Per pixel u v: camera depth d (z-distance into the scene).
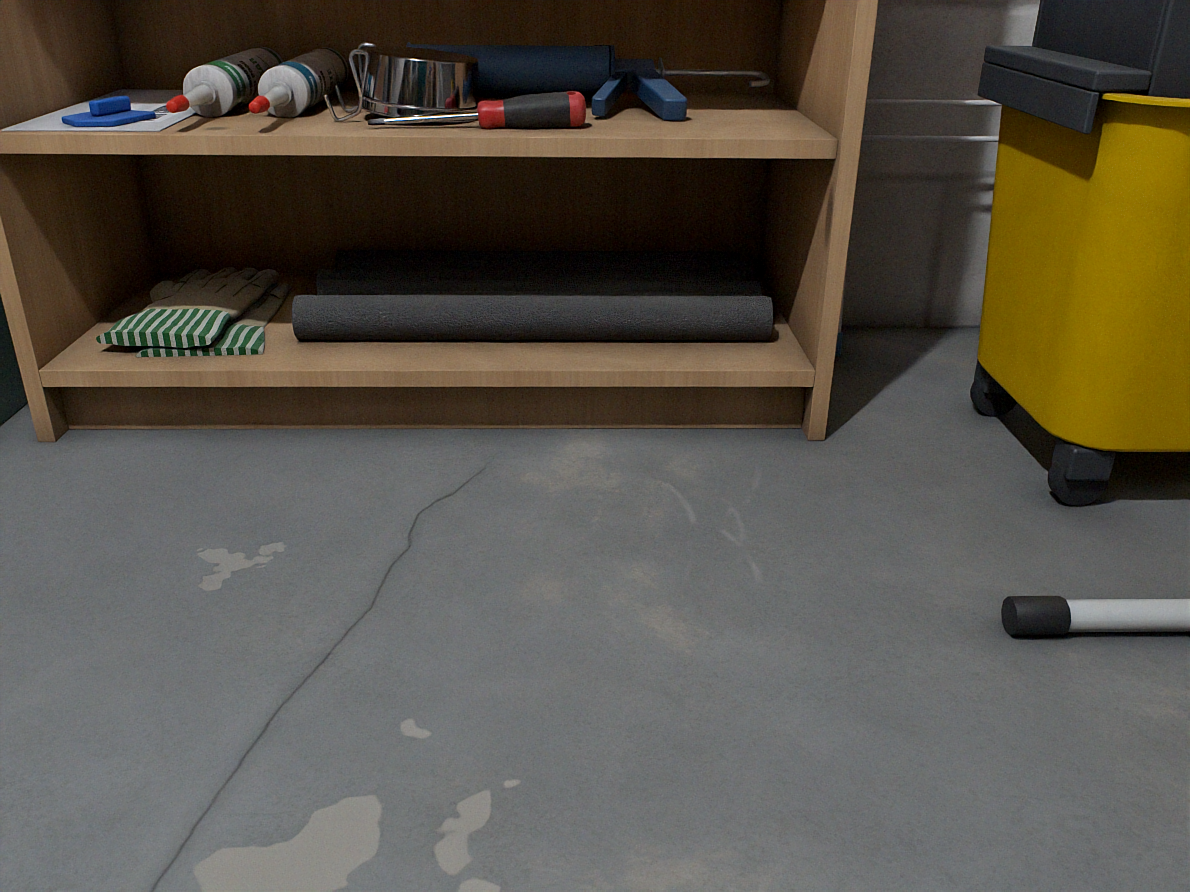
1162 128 0.762
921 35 1.213
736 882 0.555
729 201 1.279
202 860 0.564
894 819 0.596
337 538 0.871
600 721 0.669
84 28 1.096
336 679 0.704
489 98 1.157
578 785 0.618
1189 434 0.885
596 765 0.633
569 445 1.039
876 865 0.566
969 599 0.800
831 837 0.584
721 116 1.052
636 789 0.615
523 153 0.932
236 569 0.825
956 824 0.593
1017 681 0.710
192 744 0.646
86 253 1.100
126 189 1.201
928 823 0.594
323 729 0.659
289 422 1.063
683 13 1.182
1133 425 0.879
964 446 1.047
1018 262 0.965
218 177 1.249
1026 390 0.964
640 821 0.593
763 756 0.642
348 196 1.263
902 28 1.209
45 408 1.016
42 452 1.012
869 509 0.927
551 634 0.753
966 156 1.277
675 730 0.662
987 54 0.962
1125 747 0.652
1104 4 0.837
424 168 1.251
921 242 1.324
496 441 1.046
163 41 1.180
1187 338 0.840
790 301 1.133
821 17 0.994
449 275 1.187
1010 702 0.690
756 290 1.158
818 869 0.563
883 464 1.008
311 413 1.059
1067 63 0.815
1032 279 0.937
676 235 1.296
